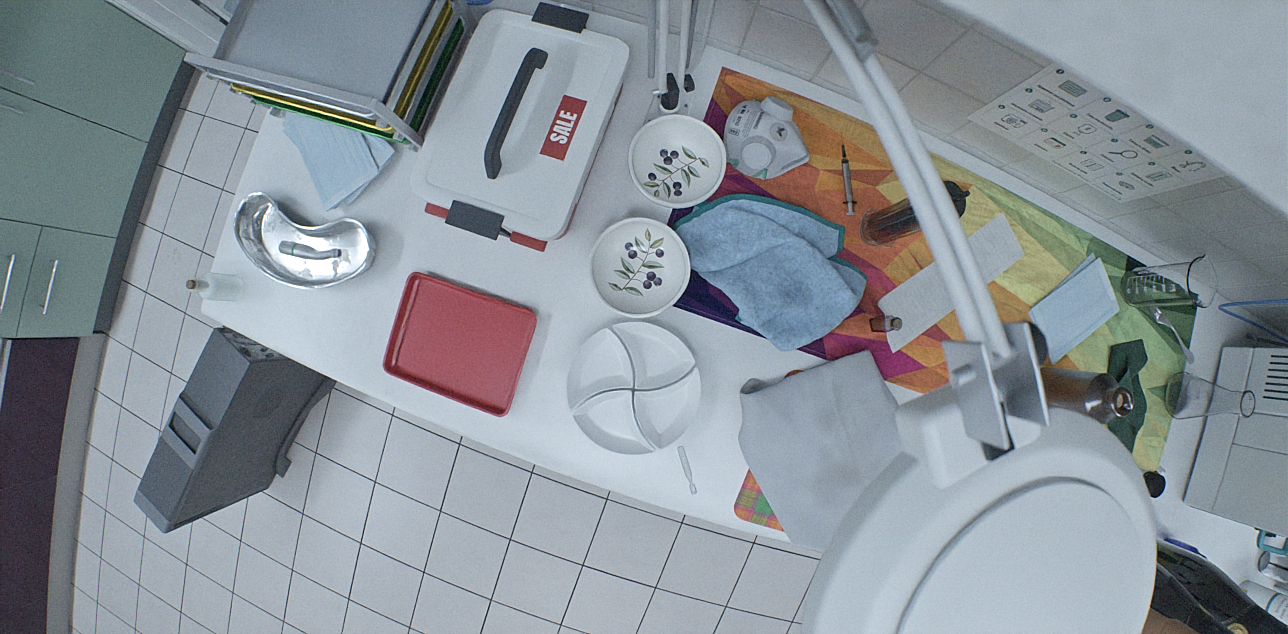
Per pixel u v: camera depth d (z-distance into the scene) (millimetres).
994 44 441
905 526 187
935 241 179
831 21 195
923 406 198
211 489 1168
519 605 1522
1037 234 662
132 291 1552
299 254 638
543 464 652
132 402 1537
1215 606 422
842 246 655
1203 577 453
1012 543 177
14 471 1201
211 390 1072
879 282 658
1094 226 665
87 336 1462
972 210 663
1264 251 498
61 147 1136
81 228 1286
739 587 1528
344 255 655
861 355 630
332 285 657
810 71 646
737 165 653
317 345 654
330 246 656
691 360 635
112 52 1193
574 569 1528
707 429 652
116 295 1543
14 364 1161
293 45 517
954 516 182
